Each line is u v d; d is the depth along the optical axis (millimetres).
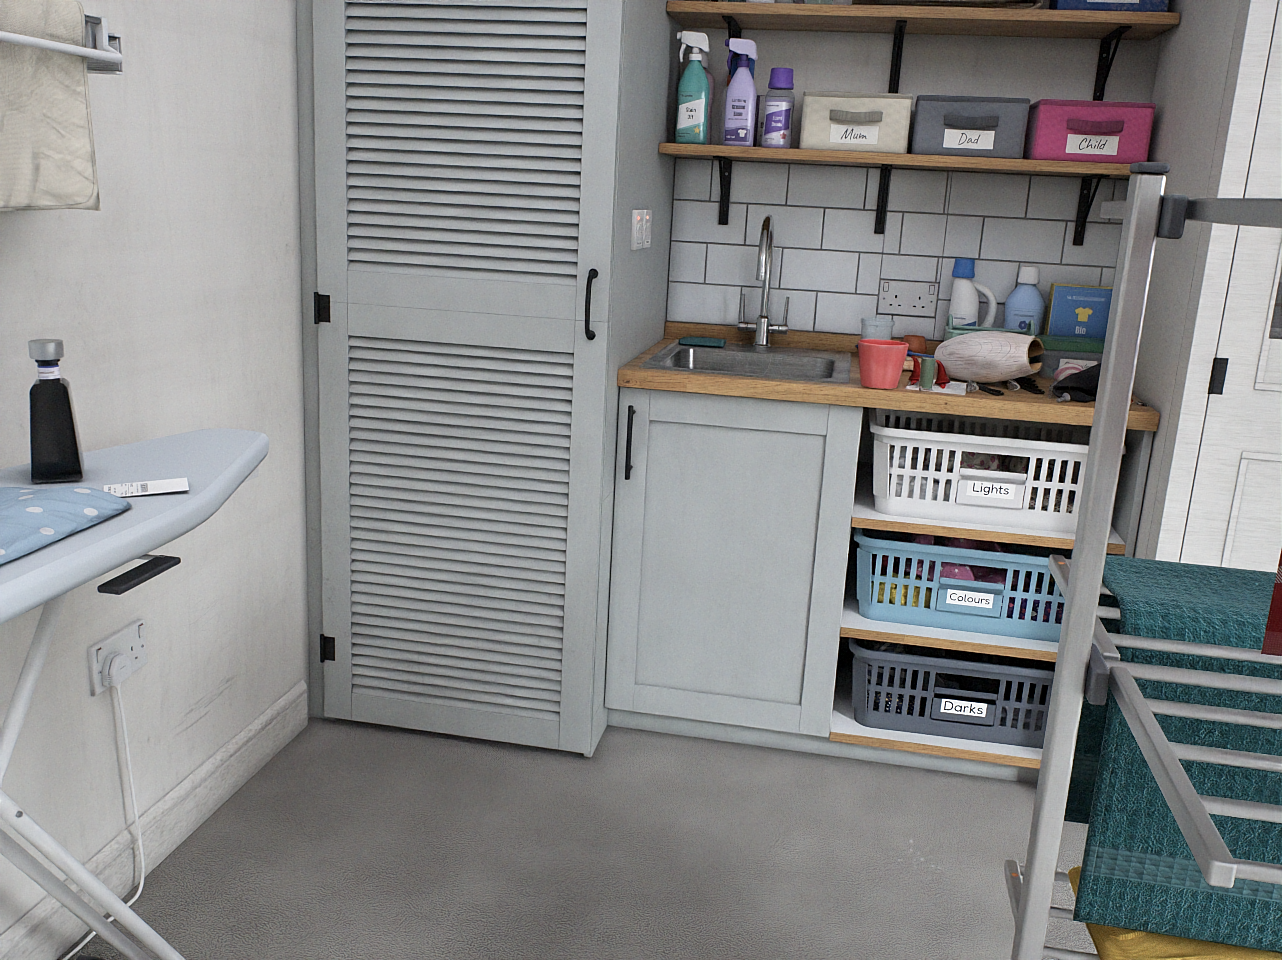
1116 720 1156
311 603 2702
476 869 2196
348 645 2677
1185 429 2199
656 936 2027
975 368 2535
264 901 2066
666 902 2126
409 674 2674
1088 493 973
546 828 2349
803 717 2648
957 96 2599
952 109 2608
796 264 2992
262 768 2526
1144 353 2503
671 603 2654
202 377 2172
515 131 2339
